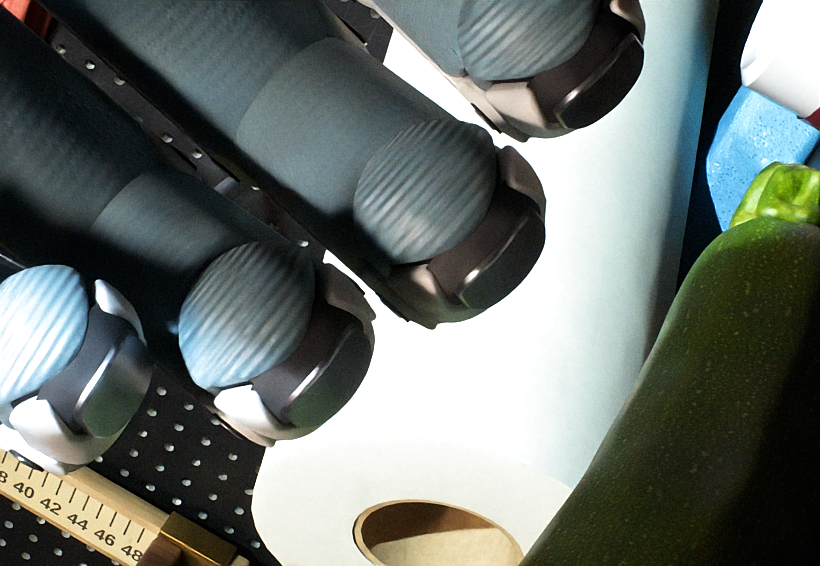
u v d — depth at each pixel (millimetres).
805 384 315
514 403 441
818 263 336
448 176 143
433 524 493
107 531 822
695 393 308
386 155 146
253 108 177
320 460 448
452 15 164
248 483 815
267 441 159
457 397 439
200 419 805
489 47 145
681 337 326
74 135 169
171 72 175
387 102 169
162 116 733
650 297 486
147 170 173
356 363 144
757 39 443
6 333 135
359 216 147
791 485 298
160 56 174
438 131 145
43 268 139
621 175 492
